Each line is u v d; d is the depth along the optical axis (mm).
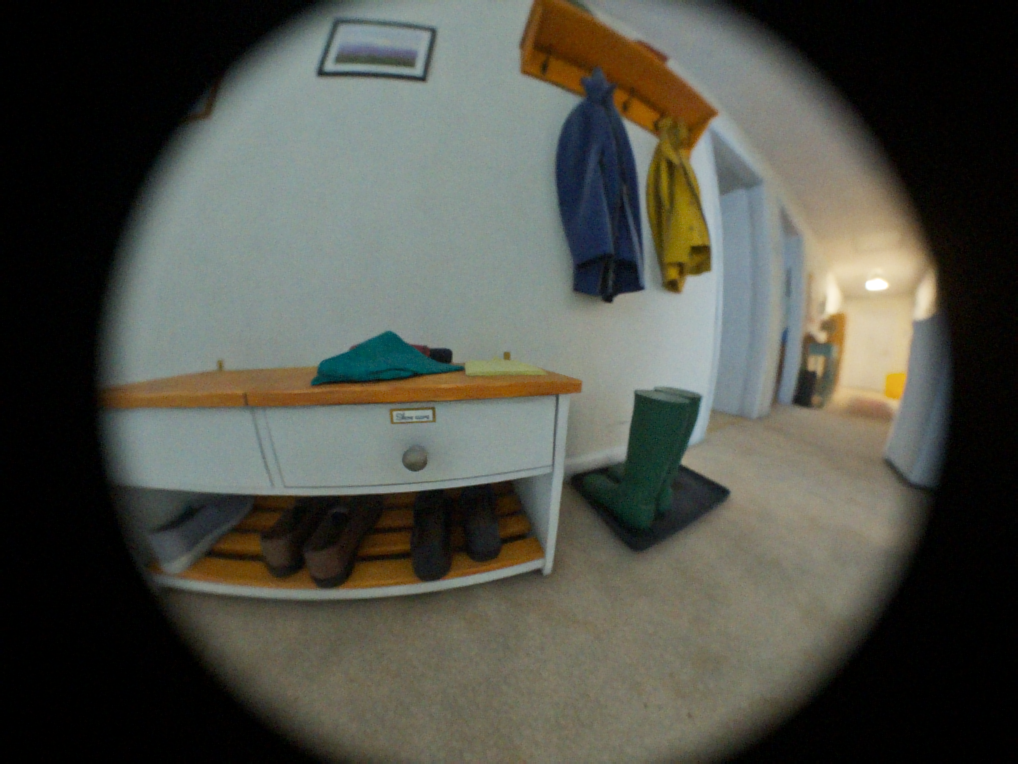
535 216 618
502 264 615
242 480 209
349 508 386
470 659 247
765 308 1268
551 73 507
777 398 2136
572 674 226
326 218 436
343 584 284
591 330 746
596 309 739
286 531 327
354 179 437
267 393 201
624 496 552
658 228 762
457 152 507
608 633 287
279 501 433
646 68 482
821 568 277
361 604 305
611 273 585
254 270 392
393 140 444
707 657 210
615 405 837
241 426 203
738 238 1341
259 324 422
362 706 151
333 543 342
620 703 178
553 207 630
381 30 312
